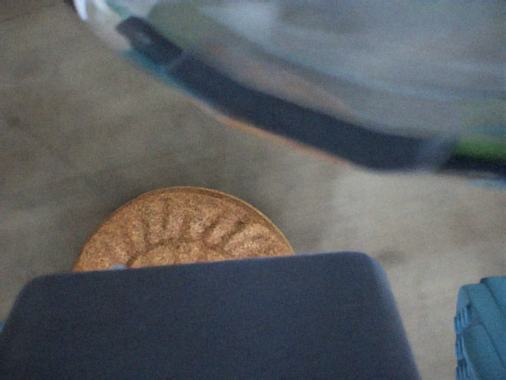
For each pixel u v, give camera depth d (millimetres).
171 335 101
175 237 256
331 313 103
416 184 266
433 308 268
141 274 116
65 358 98
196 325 103
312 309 104
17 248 271
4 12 268
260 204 268
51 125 269
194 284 112
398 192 266
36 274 272
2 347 102
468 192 266
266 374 92
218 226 254
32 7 267
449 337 268
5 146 270
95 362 97
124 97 268
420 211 267
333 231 268
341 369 92
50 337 103
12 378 95
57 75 268
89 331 103
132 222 256
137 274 116
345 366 93
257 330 101
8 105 269
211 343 99
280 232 262
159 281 114
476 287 204
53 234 271
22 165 270
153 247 255
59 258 271
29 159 270
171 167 268
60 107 269
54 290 114
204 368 94
